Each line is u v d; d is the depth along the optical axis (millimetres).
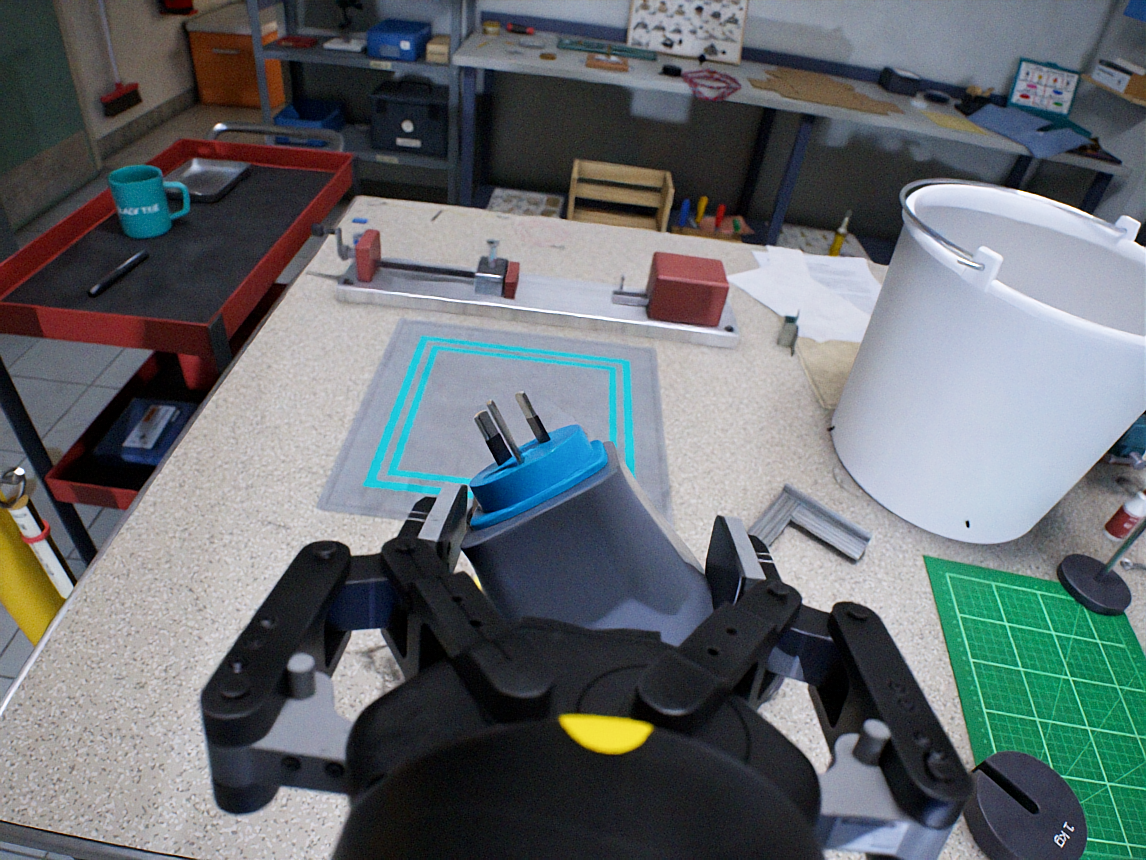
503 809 73
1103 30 2391
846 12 2460
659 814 72
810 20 2490
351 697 508
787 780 110
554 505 180
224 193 1169
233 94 3919
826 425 831
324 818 440
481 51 2193
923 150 2771
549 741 82
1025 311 526
